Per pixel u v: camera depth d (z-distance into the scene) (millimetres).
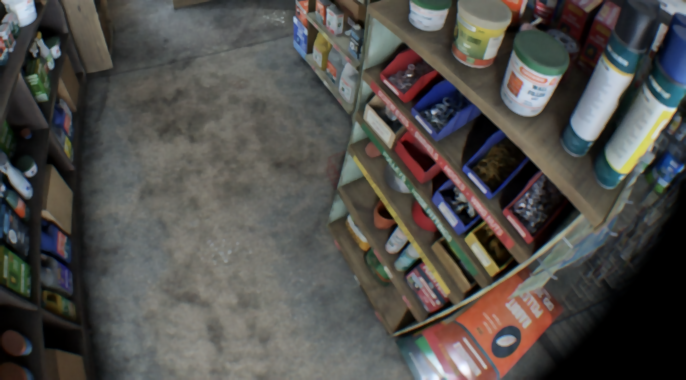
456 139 640
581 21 468
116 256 1331
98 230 1473
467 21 561
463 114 638
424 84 784
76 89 2348
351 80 2067
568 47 432
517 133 402
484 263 428
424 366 534
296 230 1459
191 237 1465
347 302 1026
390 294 947
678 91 123
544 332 434
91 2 2576
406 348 682
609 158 227
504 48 605
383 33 895
